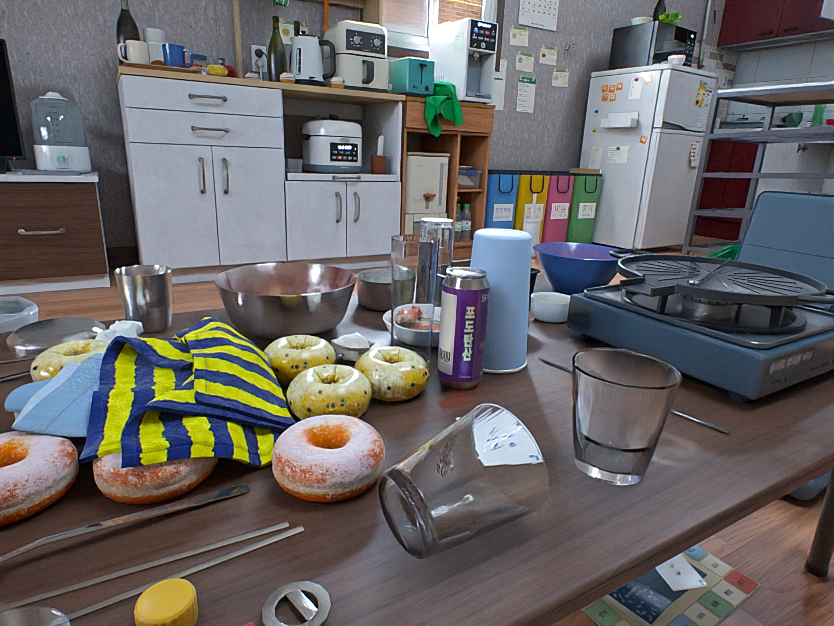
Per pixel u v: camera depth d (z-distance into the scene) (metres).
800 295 0.589
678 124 3.237
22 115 2.174
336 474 0.380
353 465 0.387
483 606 0.309
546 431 0.510
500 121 3.381
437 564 0.339
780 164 3.598
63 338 0.657
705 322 0.627
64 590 0.306
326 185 2.430
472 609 0.307
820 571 0.776
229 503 0.389
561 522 0.383
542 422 0.527
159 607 0.280
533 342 0.754
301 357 0.569
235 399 0.445
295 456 0.388
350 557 0.342
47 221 1.982
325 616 0.292
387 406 0.547
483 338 0.576
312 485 0.380
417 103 2.579
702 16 4.060
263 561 0.336
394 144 2.604
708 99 3.346
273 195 2.320
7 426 0.480
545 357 0.699
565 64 3.519
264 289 0.824
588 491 0.420
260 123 2.211
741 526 0.881
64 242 2.028
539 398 0.579
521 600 0.314
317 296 0.674
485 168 2.918
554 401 0.574
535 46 3.359
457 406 0.553
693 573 0.773
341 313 0.734
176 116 2.048
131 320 0.718
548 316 0.837
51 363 0.527
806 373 0.615
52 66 2.179
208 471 0.406
